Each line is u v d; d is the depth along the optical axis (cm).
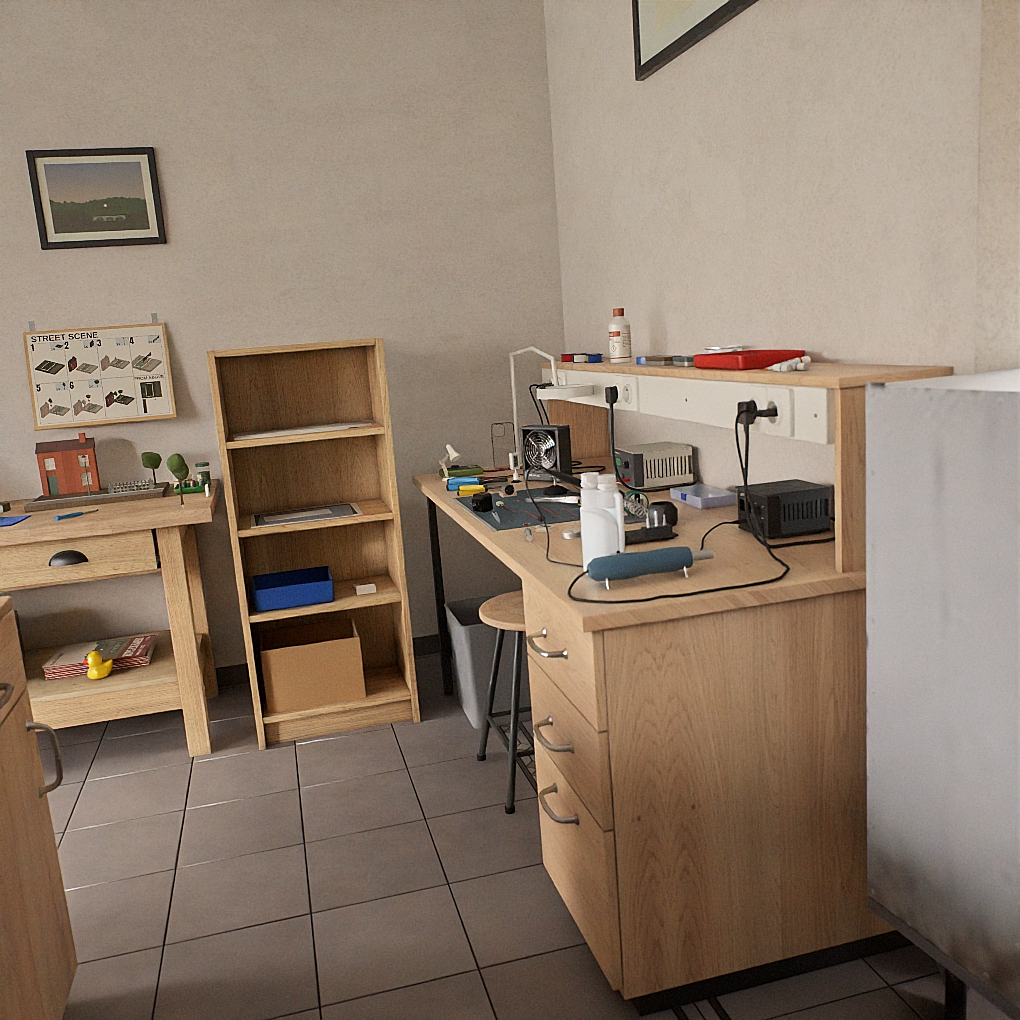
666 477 251.7
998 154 147.2
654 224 264.4
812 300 194.4
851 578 157.1
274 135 316.4
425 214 333.1
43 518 272.7
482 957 183.5
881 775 150.6
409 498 348.6
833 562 165.9
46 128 299.2
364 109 322.2
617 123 281.2
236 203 316.9
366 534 312.5
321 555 309.8
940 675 135.6
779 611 156.9
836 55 177.2
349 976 180.9
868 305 176.9
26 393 310.3
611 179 290.9
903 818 147.1
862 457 156.2
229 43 308.4
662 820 157.9
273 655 284.8
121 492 297.7
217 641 339.4
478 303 343.1
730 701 157.4
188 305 318.4
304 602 284.7
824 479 197.9
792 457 209.1
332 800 251.0
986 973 135.0
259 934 196.0
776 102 198.5
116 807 256.3
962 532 128.2
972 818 133.6
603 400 255.9
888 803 149.9
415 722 296.9
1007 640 123.6
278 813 246.2
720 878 162.8
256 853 227.5
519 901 200.5
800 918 168.5
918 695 140.4
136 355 314.2
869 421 142.3
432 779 258.5
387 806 245.5
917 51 156.5
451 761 268.5
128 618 330.3
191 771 275.4
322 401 301.7
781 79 195.7
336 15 315.1
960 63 147.7
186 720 282.5
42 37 294.8
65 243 304.2
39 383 307.1
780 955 168.8
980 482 124.2
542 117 337.9
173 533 272.6
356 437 306.4
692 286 246.3
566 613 154.0
